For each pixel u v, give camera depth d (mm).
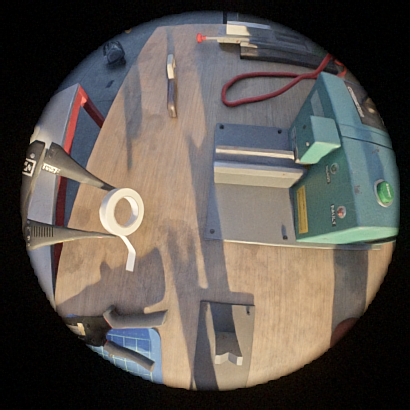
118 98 453
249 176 305
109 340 265
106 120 427
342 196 188
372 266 294
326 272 297
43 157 184
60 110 529
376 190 165
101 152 394
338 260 303
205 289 296
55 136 488
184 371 251
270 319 277
